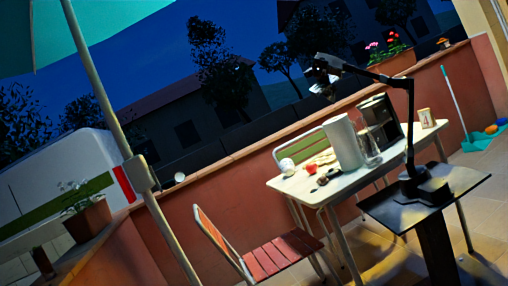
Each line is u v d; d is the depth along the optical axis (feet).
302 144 8.300
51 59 6.373
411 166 3.877
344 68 3.968
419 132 4.872
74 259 4.514
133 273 6.236
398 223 3.551
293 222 8.706
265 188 8.586
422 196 3.689
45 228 8.422
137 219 8.078
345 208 8.939
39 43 5.863
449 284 3.993
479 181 3.356
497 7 8.567
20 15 4.945
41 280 3.985
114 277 5.239
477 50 9.559
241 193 8.490
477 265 4.536
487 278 4.123
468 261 4.769
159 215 3.719
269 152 8.600
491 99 9.860
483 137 9.089
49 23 5.571
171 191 8.152
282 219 8.659
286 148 8.248
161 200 8.176
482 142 8.990
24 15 5.045
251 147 8.654
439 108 9.454
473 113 9.706
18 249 8.259
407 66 9.462
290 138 8.685
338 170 4.871
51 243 8.432
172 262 8.213
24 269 8.261
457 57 9.602
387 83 3.752
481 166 7.687
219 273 8.403
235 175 8.465
